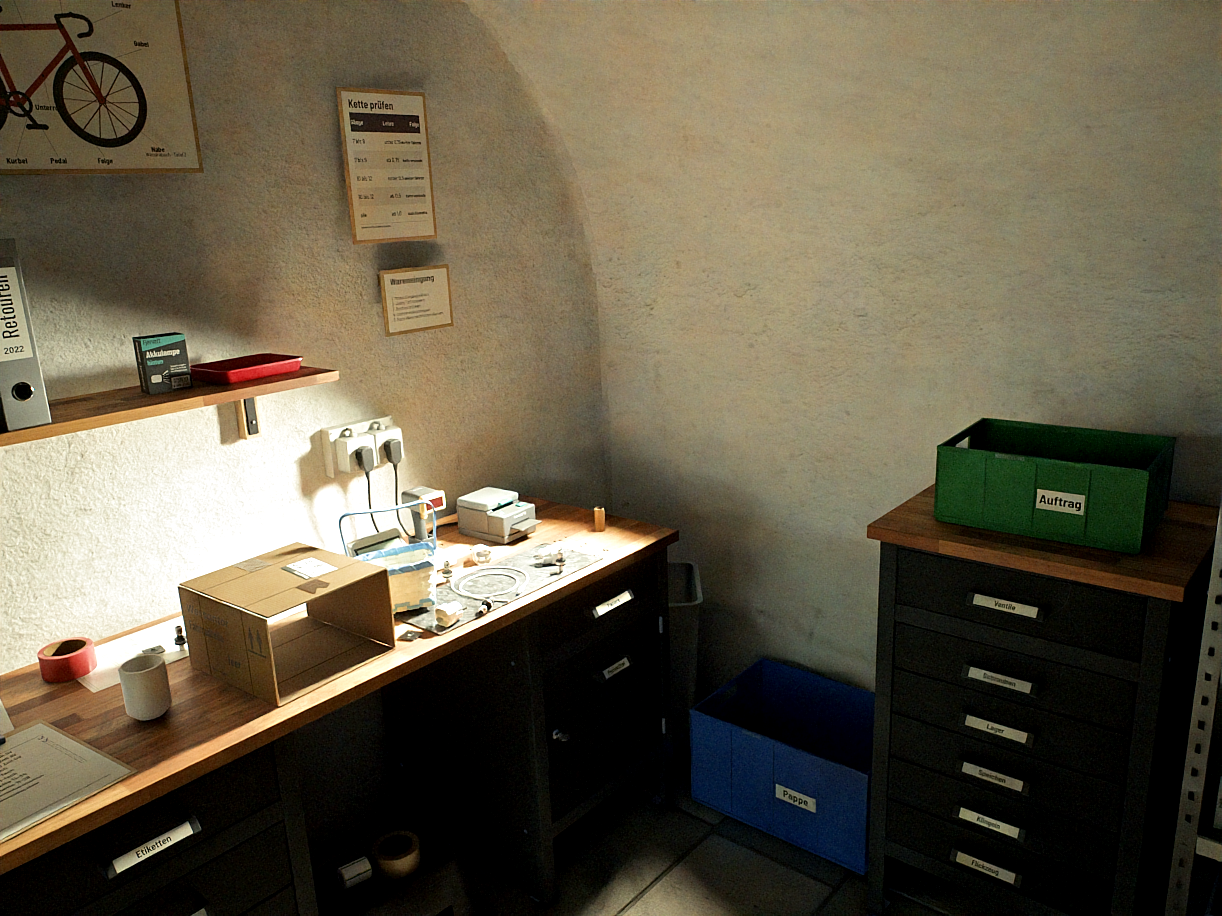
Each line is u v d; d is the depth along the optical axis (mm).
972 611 1985
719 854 2563
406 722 2608
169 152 2014
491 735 2370
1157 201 2044
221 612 1771
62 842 1423
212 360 2191
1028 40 1971
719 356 2920
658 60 2484
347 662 1885
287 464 2379
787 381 2787
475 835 2518
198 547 2227
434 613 2094
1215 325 2068
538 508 2787
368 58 2390
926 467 2577
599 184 2960
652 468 3210
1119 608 1796
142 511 2111
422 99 2487
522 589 2183
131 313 2037
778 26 2222
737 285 2817
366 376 2519
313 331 2381
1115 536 1854
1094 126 2027
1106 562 1813
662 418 3136
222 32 2102
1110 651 1824
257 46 2169
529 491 3067
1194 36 1802
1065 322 2266
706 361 2958
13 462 1901
